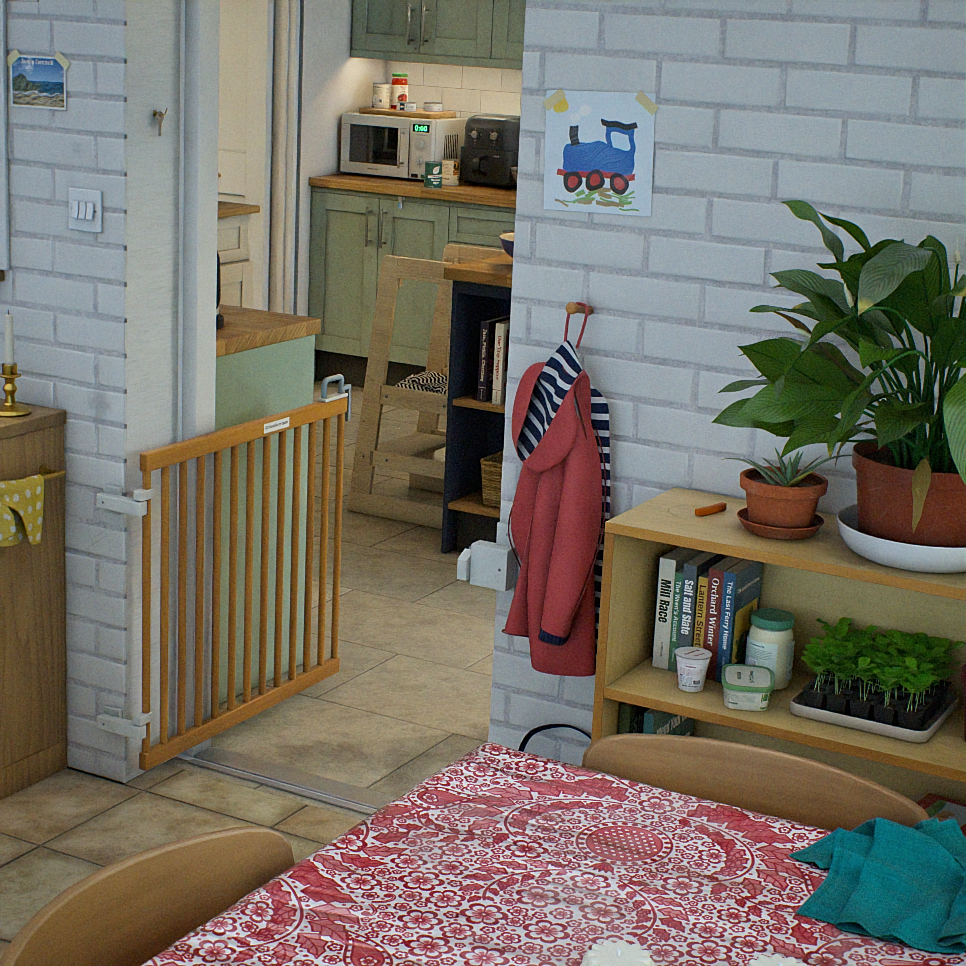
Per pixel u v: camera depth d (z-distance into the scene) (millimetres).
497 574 3551
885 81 3068
